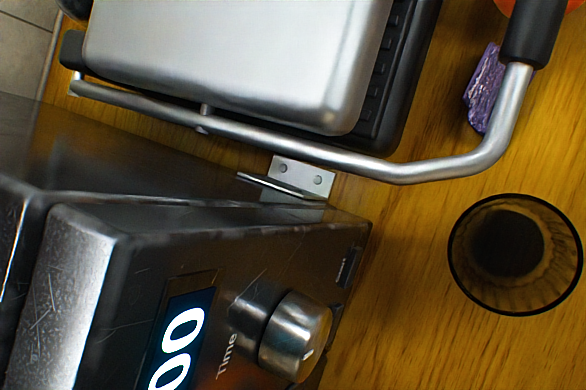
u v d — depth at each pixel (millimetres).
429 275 366
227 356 198
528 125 342
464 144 359
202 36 303
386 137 330
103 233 123
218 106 317
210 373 189
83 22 453
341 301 355
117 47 332
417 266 369
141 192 177
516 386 339
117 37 332
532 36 240
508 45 247
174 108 341
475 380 350
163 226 141
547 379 332
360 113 324
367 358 383
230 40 295
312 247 252
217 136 446
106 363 128
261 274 202
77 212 129
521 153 343
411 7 316
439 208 364
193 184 243
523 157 342
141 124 483
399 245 375
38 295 130
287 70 279
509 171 346
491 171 350
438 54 368
